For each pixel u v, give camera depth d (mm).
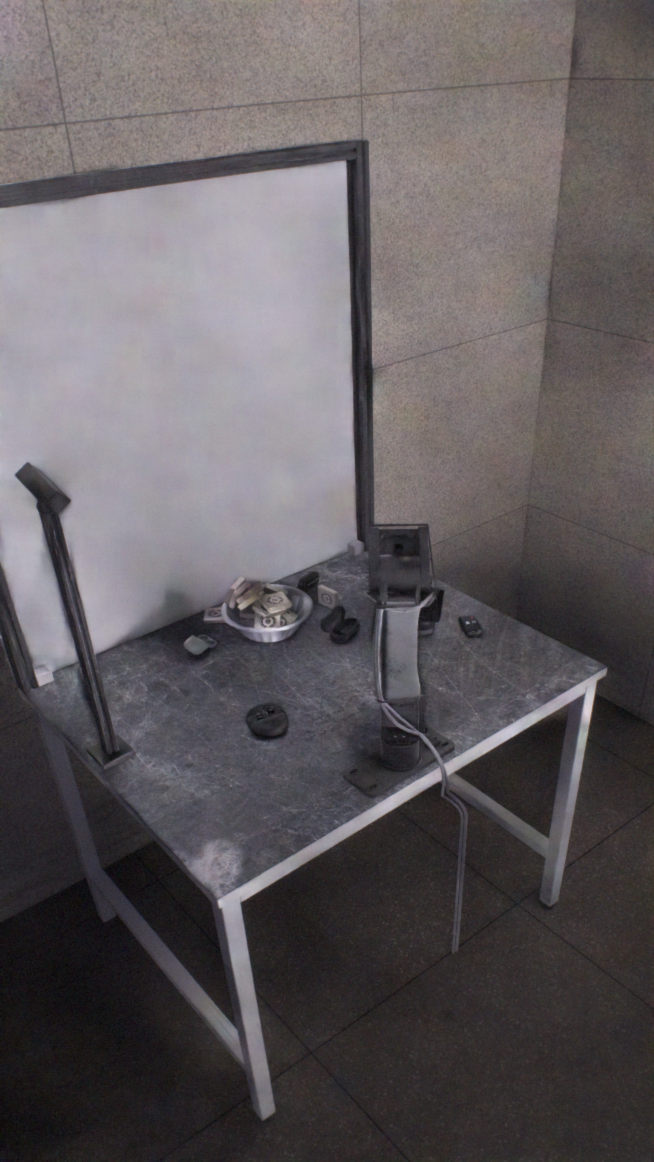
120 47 1440
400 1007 1942
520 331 2329
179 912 2179
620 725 2686
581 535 2590
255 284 1647
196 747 1561
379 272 1966
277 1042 1885
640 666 2624
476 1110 1745
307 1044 1879
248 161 1497
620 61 1932
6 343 1423
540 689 1658
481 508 2572
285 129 1680
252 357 1714
